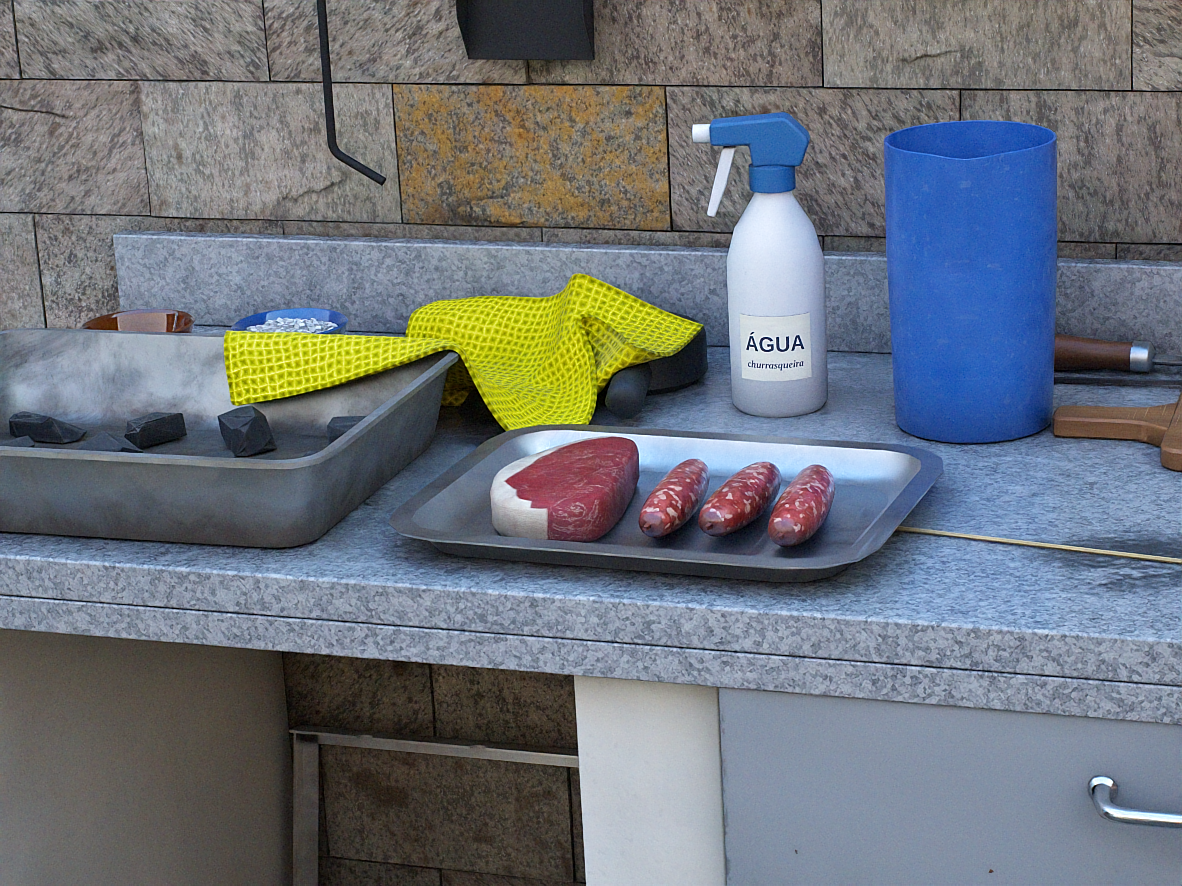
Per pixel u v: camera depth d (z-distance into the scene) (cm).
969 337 207.4
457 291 245.5
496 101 241.5
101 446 212.3
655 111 237.3
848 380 227.8
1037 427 211.4
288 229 251.7
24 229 260.5
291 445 218.6
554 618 185.5
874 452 203.2
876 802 182.2
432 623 188.6
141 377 225.9
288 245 249.5
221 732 253.5
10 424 223.5
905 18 228.0
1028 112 227.1
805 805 183.9
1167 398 218.7
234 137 250.8
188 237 252.6
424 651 189.5
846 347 235.4
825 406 221.4
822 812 183.7
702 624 182.1
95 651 231.4
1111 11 222.4
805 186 235.0
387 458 207.0
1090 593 180.2
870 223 234.0
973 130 215.0
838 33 230.1
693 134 216.2
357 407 220.3
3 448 198.2
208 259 252.5
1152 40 222.0
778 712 182.6
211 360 223.8
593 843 192.5
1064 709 175.7
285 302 251.3
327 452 193.3
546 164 241.9
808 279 216.5
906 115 230.3
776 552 190.1
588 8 231.5
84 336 227.1
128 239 254.6
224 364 223.5
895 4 227.9
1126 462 204.5
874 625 178.2
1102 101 224.9
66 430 222.1
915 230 206.8
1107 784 176.1
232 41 248.3
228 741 254.9
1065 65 224.9
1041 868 179.8
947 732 179.1
